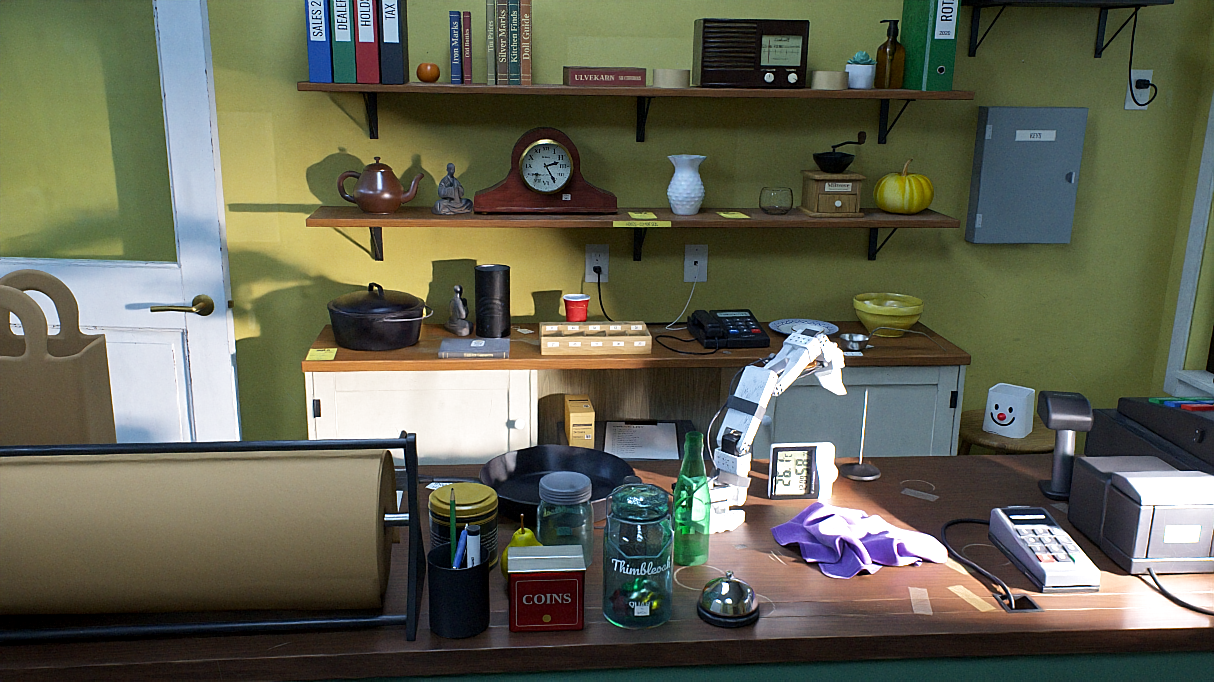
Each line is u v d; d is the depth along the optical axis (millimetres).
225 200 3070
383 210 2936
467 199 3006
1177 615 1500
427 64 2926
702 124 3139
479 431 2915
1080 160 3203
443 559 1447
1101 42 3180
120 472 1366
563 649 1391
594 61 3064
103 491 1345
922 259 3311
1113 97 3233
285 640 1393
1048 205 3231
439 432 2905
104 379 1686
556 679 1417
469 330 3082
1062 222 3249
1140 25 3184
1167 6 3177
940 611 1495
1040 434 3191
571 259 3208
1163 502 1575
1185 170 3314
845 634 1430
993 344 3407
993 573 1608
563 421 3309
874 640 1430
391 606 1480
